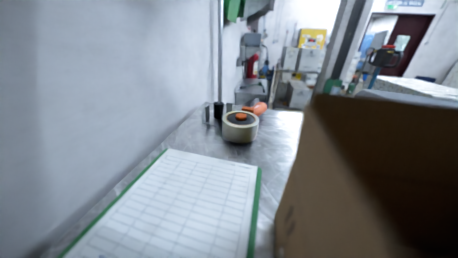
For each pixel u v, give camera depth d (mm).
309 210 97
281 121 503
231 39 1175
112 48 281
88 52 242
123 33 298
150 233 193
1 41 156
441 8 4475
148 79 386
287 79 4650
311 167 100
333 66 2109
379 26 7168
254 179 280
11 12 159
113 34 278
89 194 275
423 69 5280
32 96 186
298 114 558
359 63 7620
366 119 137
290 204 148
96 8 243
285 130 452
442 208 147
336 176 65
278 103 2506
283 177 292
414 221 163
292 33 5770
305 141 119
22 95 177
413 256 172
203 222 209
